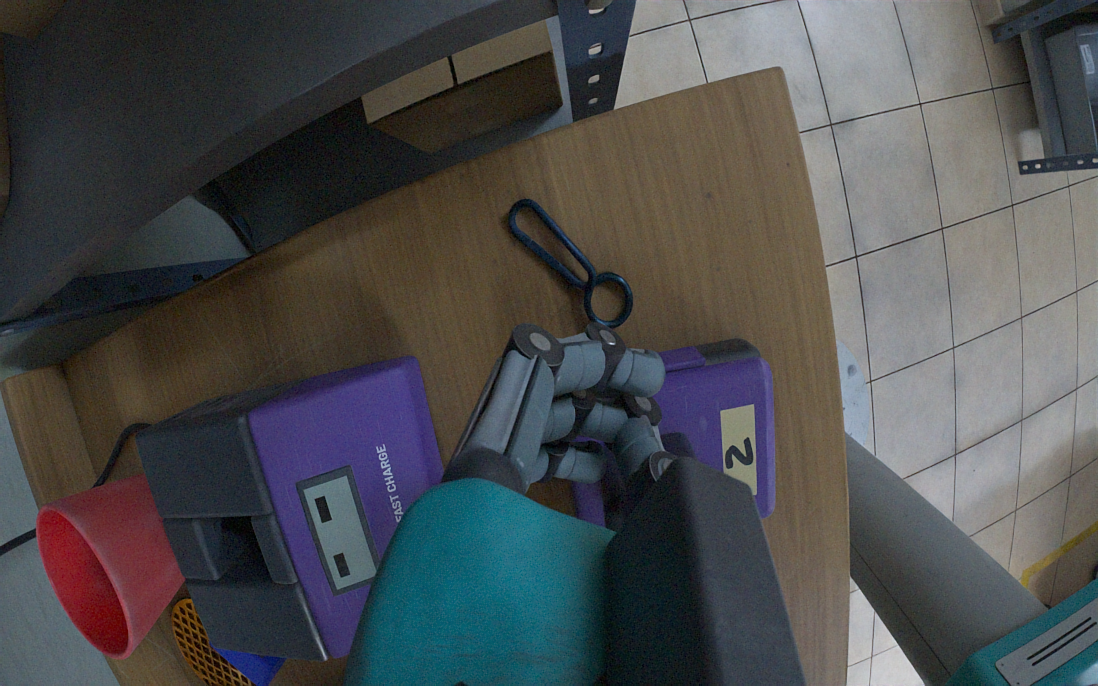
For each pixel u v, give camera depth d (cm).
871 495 62.7
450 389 25.8
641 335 24.2
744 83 21.7
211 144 18.1
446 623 5.9
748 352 21.0
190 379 28.1
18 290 21.3
